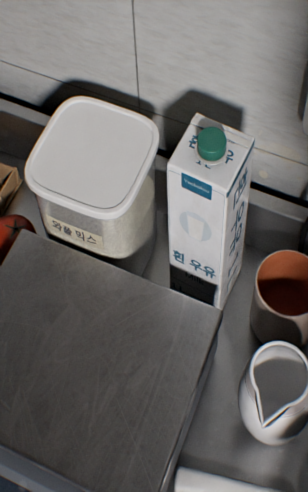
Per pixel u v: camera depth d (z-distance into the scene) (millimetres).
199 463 752
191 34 737
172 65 782
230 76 756
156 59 786
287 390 763
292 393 759
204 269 780
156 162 865
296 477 741
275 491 719
